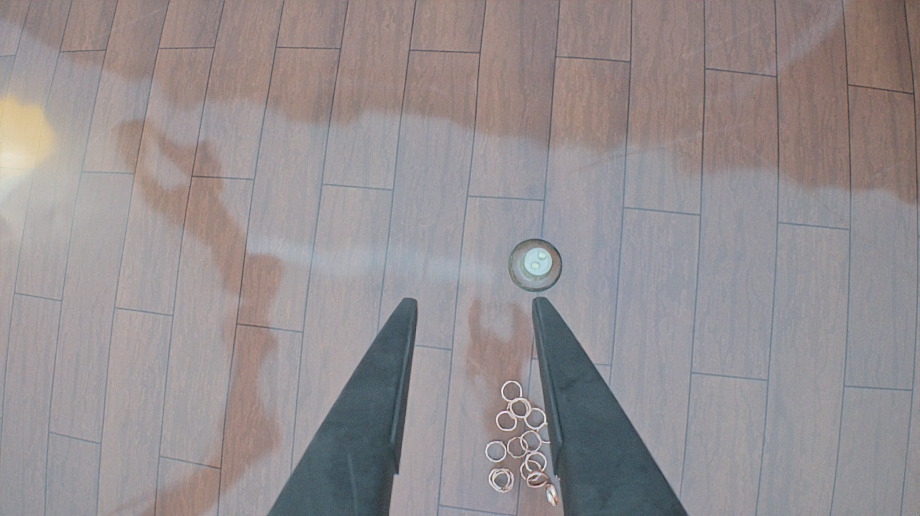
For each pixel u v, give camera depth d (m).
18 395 0.505
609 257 0.457
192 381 0.485
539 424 0.447
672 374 0.442
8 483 0.497
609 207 0.461
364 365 0.159
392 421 0.140
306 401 0.472
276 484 0.468
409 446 0.459
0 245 0.524
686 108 0.462
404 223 0.478
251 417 0.476
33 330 0.510
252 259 0.490
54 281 0.512
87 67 0.533
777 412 0.429
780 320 0.436
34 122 0.534
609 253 0.457
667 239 0.453
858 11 0.453
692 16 0.469
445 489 0.452
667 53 0.468
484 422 0.454
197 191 0.503
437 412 0.459
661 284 0.450
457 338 0.464
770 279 0.440
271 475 0.469
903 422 0.416
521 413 0.452
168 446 0.482
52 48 0.542
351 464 0.126
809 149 0.447
